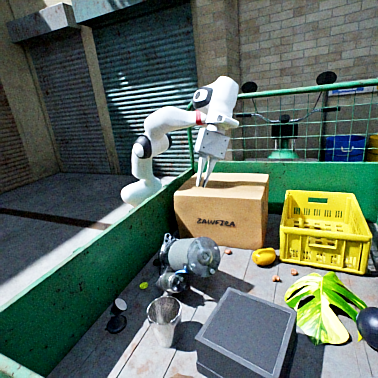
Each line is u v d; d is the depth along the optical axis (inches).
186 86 138.98
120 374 26.34
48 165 201.25
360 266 34.91
